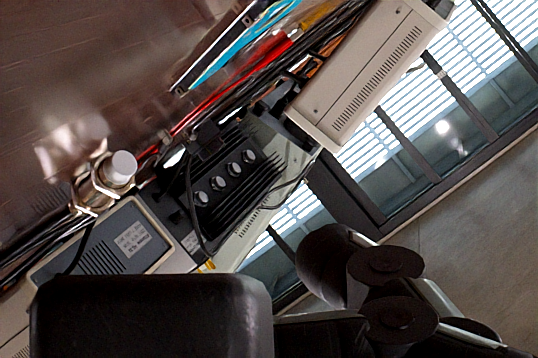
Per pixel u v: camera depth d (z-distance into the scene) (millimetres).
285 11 429
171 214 1166
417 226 7207
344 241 208
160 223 1136
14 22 145
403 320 159
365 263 198
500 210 6412
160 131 630
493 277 5696
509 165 6927
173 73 378
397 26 1115
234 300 63
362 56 1125
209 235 1194
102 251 986
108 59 238
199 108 725
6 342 880
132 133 483
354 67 1128
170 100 477
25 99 203
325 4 720
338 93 1134
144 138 578
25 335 872
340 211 7481
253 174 1405
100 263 970
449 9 1268
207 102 725
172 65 351
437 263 6426
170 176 1216
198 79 413
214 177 1303
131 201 1092
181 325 61
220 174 1326
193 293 63
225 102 967
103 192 448
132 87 322
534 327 4901
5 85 177
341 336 156
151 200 1152
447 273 6189
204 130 1039
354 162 8616
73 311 61
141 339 61
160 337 61
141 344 61
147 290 62
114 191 449
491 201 6637
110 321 61
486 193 6812
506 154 7135
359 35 1123
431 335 156
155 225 1092
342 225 218
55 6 155
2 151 238
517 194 6427
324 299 207
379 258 199
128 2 196
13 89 185
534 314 5011
